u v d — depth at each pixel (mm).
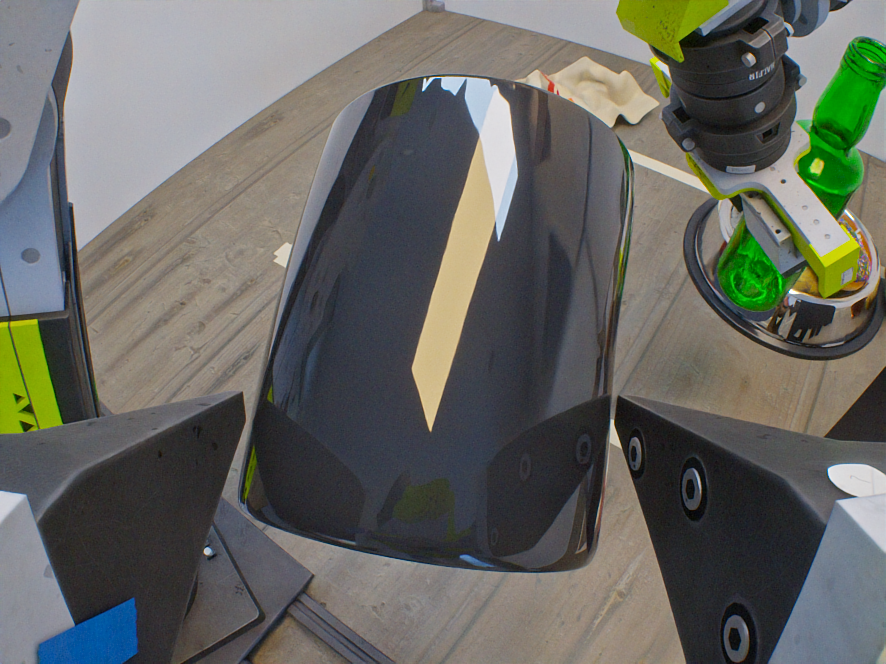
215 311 603
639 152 721
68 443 59
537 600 408
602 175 101
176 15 645
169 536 69
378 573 429
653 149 724
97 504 52
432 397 82
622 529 436
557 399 87
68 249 209
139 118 676
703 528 67
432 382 83
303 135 791
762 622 50
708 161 290
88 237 689
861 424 366
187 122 743
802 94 728
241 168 755
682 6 199
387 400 83
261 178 737
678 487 75
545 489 84
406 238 90
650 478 86
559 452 87
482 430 82
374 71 889
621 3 229
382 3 939
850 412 382
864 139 704
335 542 80
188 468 76
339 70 902
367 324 87
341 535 80
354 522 79
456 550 78
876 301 545
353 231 94
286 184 725
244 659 372
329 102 840
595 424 94
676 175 690
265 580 403
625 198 108
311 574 406
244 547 420
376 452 81
